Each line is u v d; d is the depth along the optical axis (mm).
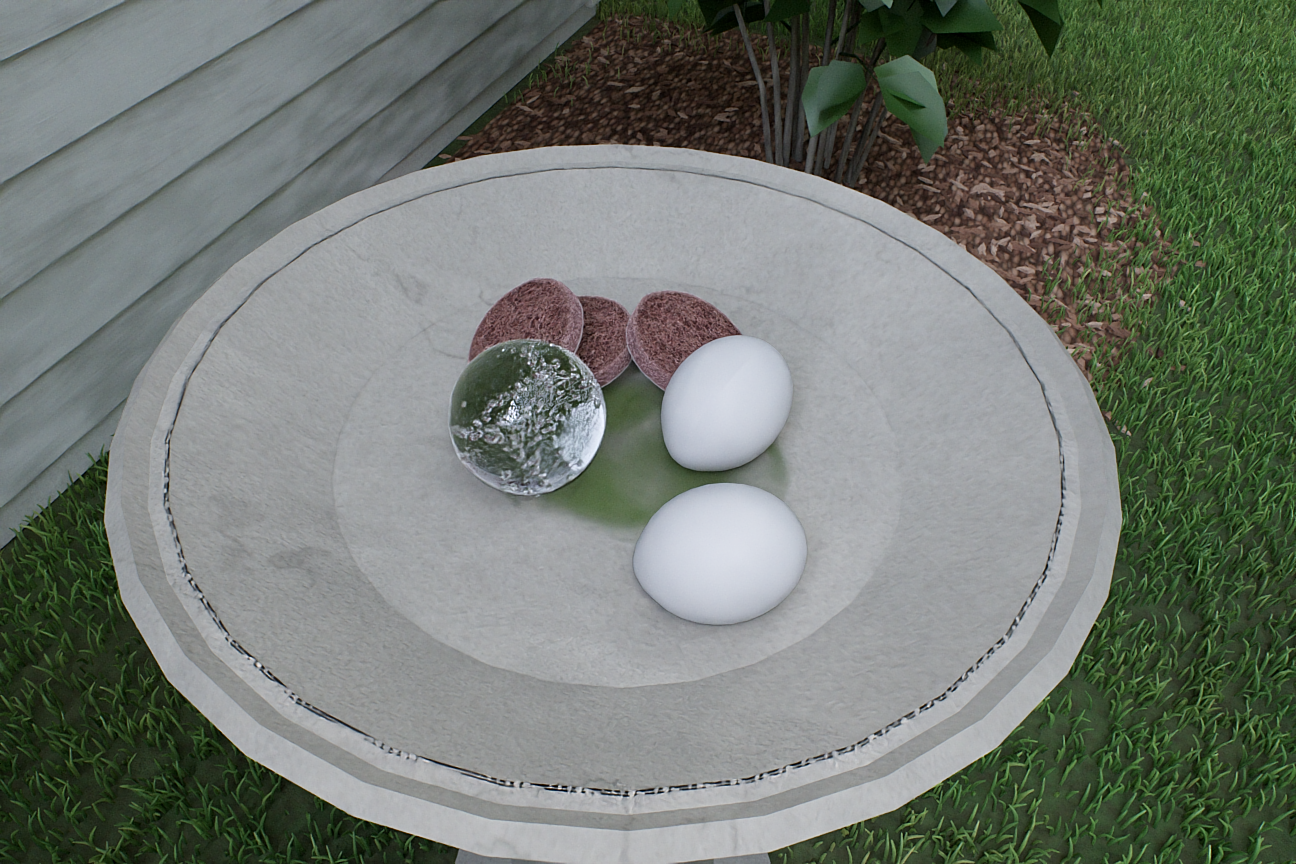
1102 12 2538
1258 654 1117
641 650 437
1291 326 1568
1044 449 476
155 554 407
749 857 919
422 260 607
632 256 639
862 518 496
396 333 580
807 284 612
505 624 445
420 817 328
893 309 582
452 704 387
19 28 1027
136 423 457
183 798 952
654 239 642
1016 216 1838
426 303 598
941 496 488
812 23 2433
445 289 606
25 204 1098
